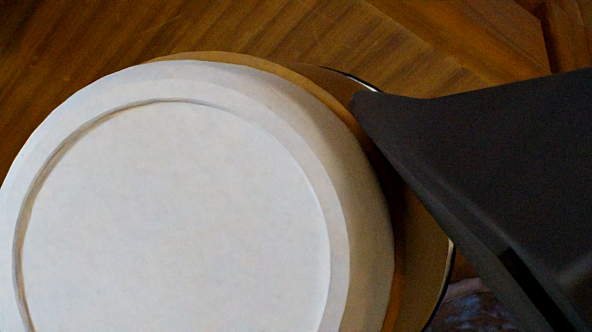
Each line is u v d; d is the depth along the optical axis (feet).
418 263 0.417
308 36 1.027
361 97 0.389
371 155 0.381
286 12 1.006
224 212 0.335
